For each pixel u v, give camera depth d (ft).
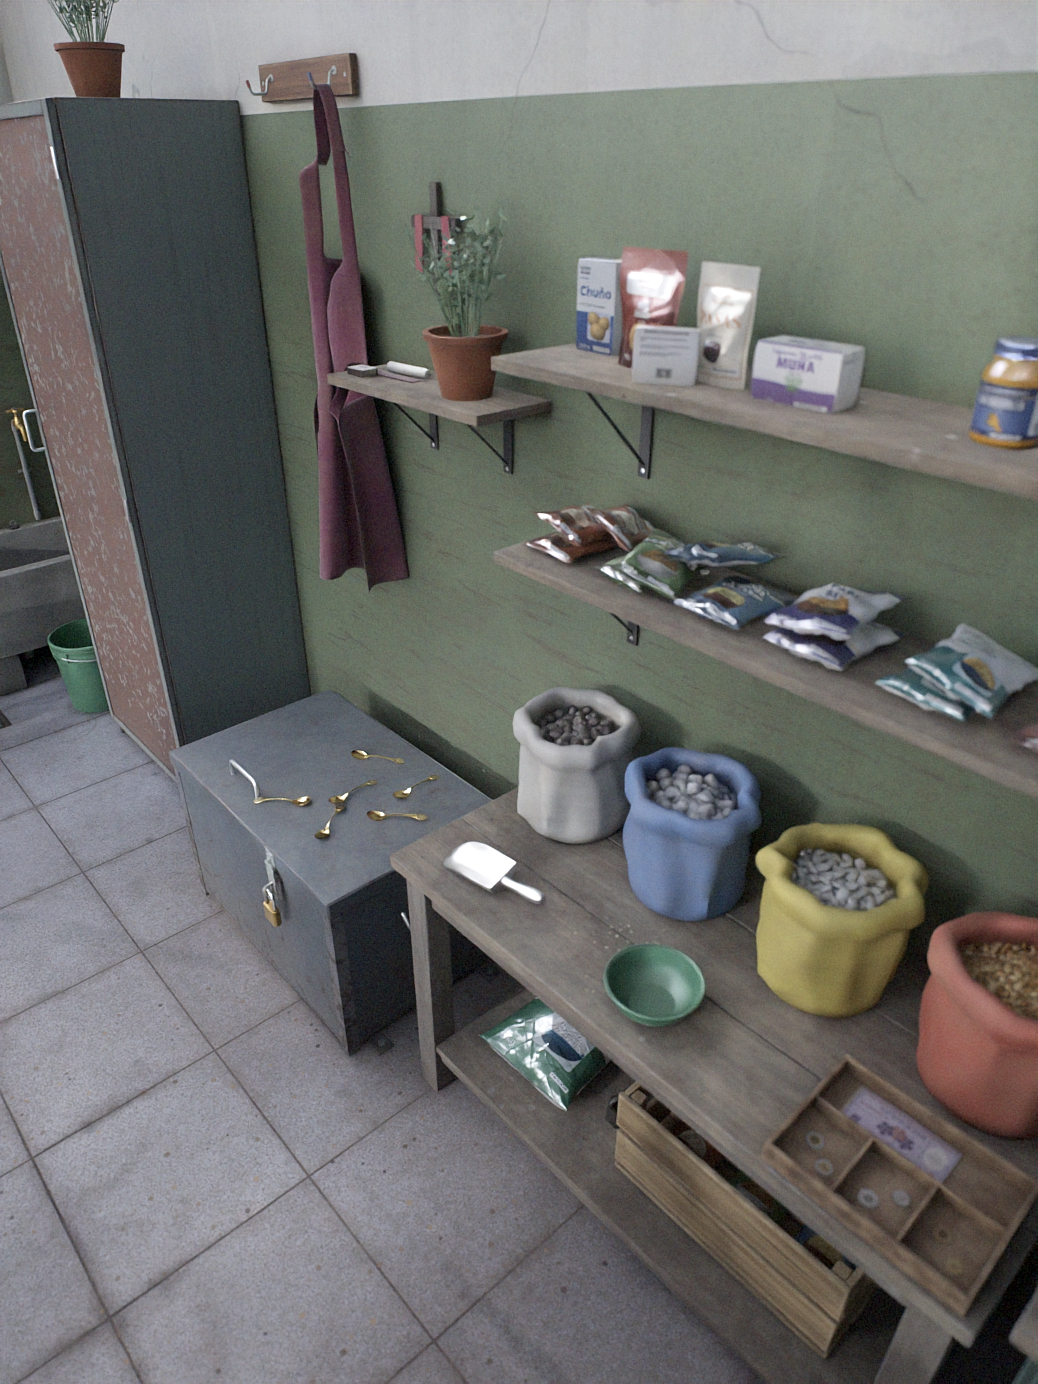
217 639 8.648
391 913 6.494
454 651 7.345
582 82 4.676
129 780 9.752
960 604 4.132
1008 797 4.268
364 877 6.241
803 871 4.562
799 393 3.757
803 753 5.084
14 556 12.067
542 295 5.378
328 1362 5.026
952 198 3.592
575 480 5.692
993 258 3.557
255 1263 5.487
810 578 4.675
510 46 4.934
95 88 6.850
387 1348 5.089
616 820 5.693
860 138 3.771
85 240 6.671
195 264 7.251
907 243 3.777
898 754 4.634
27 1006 7.156
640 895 5.219
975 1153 3.850
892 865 4.504
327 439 7.039
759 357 3.827
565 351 4.841
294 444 8.144
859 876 4.555
